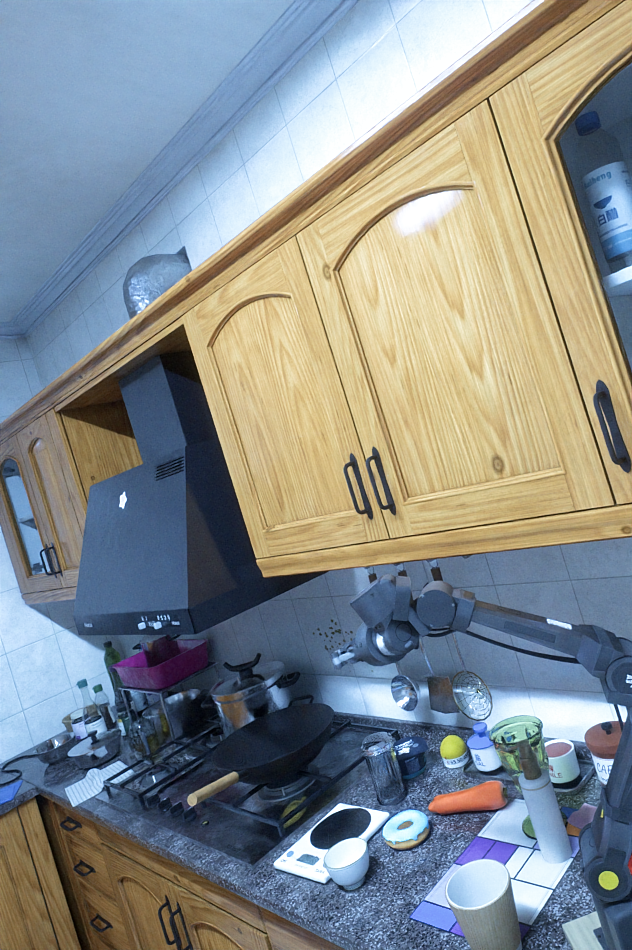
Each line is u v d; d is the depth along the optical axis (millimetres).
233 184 1868
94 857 2074
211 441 1686
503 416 1031
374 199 1110
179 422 1822
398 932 1112
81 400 2140
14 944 2175
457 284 1039
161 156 1962
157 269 2009
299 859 1370
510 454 1037
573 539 995
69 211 2139
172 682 2293
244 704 1931
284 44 1593
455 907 975
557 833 1158
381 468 1226
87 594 1941
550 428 975
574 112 863
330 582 1939
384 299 1145
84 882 2223
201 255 2039
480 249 1001
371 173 1099
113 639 3068
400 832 1328
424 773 1596
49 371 2995
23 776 2430
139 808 1857
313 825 1516
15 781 2403
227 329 1474
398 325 1136
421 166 1034
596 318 895
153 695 2603
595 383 915
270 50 1595
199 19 1451
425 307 1090
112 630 1815
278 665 2066
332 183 1150
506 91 915
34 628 2855
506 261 968
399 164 1061
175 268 2055
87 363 1904
